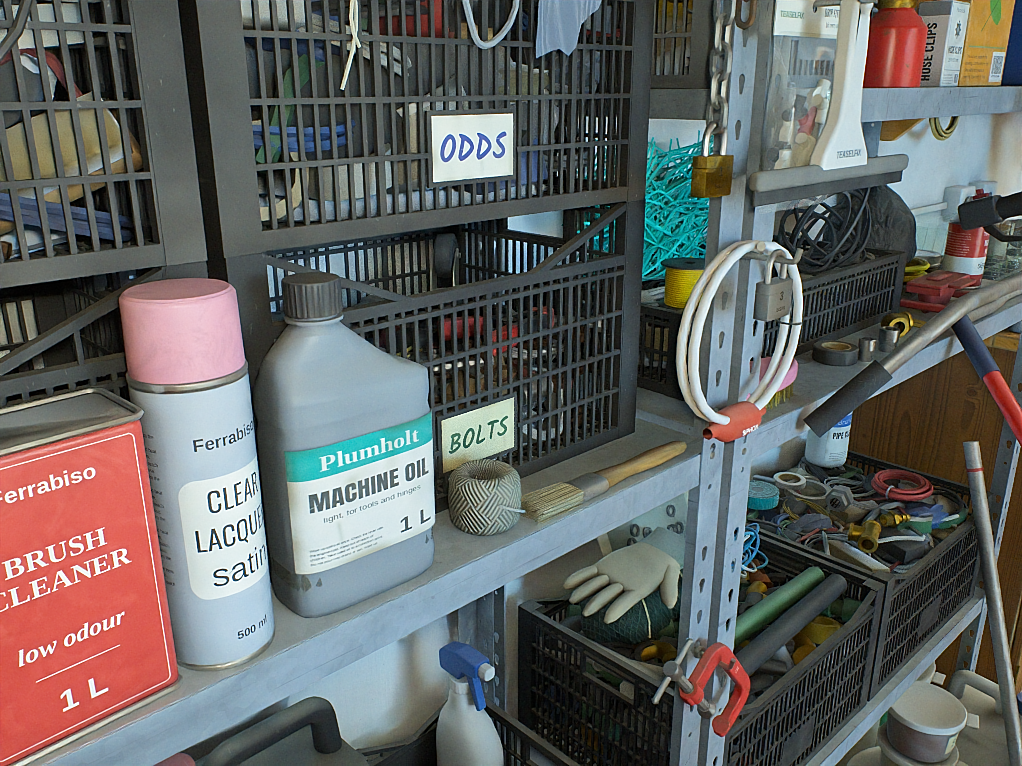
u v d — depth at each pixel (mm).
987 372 1197
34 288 736
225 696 532
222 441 497
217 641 531
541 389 790
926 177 2025
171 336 470
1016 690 1872
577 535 743
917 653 1549
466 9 627
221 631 530
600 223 791
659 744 1147
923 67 1072
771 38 764
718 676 986
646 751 1242
